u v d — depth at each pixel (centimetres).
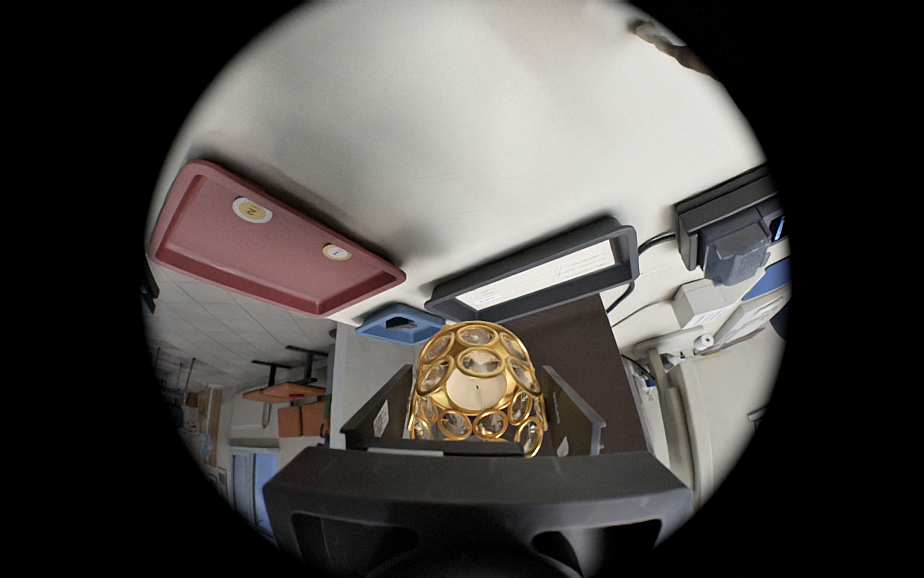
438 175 18.1
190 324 199.8
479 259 27.5
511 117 15.0
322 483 5.8
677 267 34.3
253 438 343.0
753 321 62.9
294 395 259.2
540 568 5.1
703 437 49.5
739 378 124.7
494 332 16.2
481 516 5.4
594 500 5.3
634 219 24.4
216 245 20.5
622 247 26.1
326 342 265.7
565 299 33.1
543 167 18.4
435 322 36.5
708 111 14.9
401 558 5.4
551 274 30.9
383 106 13.7
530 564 5.1
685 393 54.8
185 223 17.8
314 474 6.1
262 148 14.5
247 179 16.0
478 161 17.4
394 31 10.7
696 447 49.7
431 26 10.7
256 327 217.6
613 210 23.0
